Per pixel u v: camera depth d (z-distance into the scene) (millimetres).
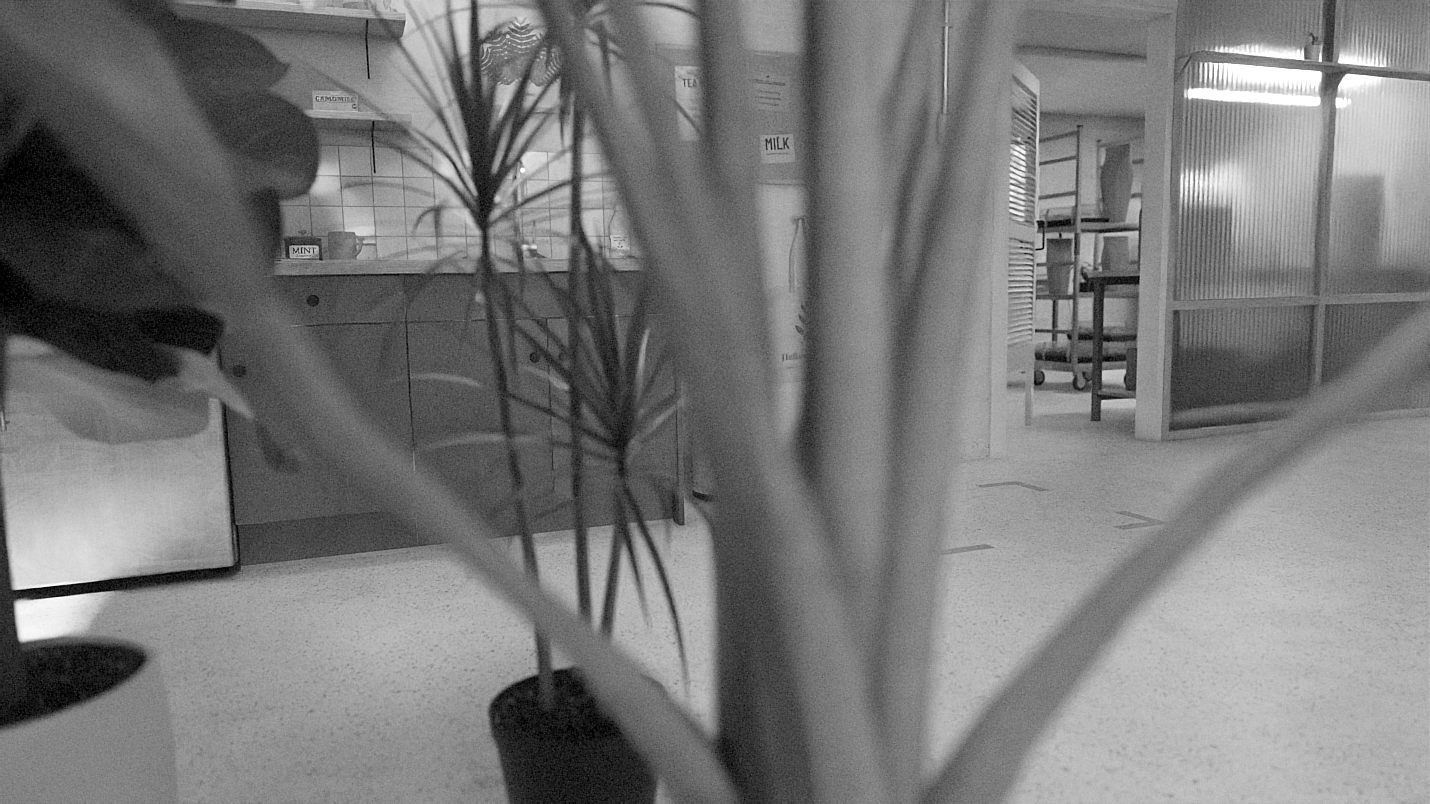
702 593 2525
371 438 454
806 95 513
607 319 1201
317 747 1707
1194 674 1940
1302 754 1606
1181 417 5548
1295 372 5732
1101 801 1475
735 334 388
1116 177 6899
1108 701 1824
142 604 2533
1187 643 2106
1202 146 9451
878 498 522
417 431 2912
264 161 1244
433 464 2939
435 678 2002
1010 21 494
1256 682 1896
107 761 1097
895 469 520
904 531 515
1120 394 5276
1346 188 5442
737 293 380
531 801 1267
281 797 1538
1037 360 7368
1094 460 4277
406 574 2754
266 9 2948
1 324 919
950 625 2249
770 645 528
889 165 631
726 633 604
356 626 2329
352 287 2803
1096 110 9230
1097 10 4398
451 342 2920
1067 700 519
